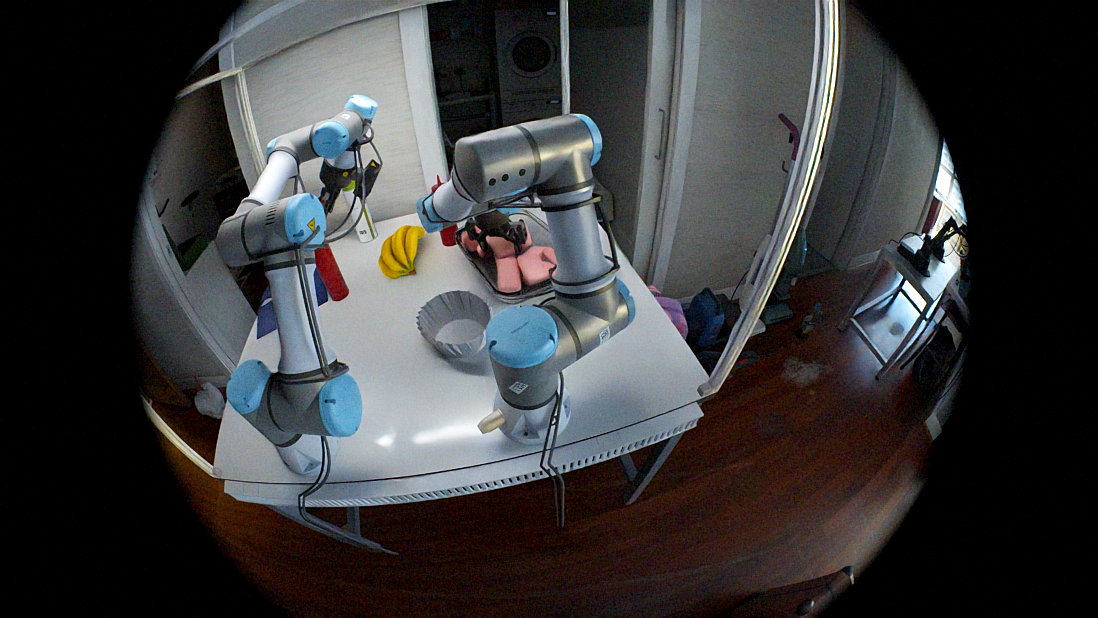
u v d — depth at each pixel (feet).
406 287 2.644
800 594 1.469
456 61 9.679
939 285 3.206
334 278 2.410
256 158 2.493
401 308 2.457
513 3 7.403
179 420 3.790
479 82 10.386
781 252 1.148
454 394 1.894
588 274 1.440
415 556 3.117
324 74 2.475
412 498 1.488
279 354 2.085
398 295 2.572
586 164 1.275
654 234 5.036
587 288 1.434
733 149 4.154
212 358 4.178
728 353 1.617
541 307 1.618
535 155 1.134
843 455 3.559
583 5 6.453
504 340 1.319
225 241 1.006
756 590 2.436
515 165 1.102
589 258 1.424
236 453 1.401
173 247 3.225
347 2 2.043
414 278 2.729
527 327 1.368
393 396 1.871
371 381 1.949
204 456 3.428
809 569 2.383
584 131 1.228
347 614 2.245
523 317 1.411
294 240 1.073
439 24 8.629
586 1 6.217
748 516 3.283
